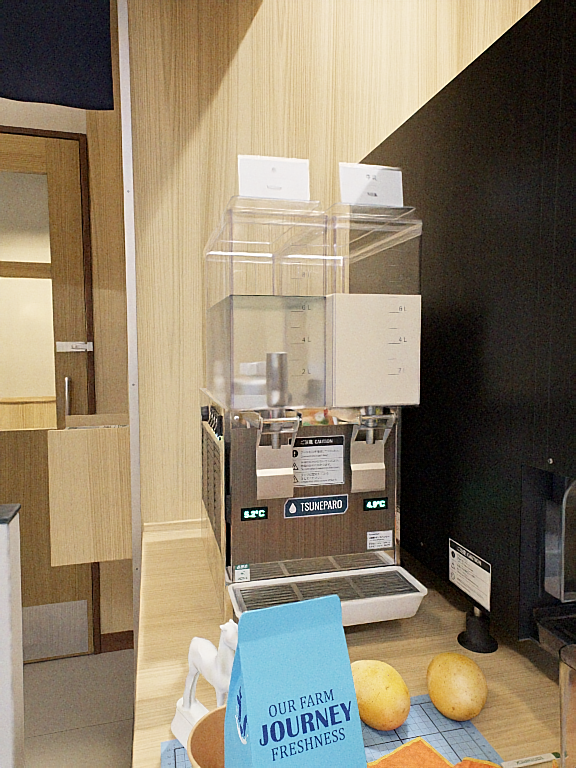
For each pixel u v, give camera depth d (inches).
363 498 34.25
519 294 26.66
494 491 28.91
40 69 48.71
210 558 40.31
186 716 24.34
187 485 52.72
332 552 33.98
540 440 25.44
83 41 49.37
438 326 34.10
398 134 39.06
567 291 23.66
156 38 49.33
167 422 51.83
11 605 24.27
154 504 52.06
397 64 55.09
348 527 34.13
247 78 51.53
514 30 26.85
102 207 85.84
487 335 29.21
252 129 51.96
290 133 52.89
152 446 51.64
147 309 50.68
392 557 34.97
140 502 51.65
